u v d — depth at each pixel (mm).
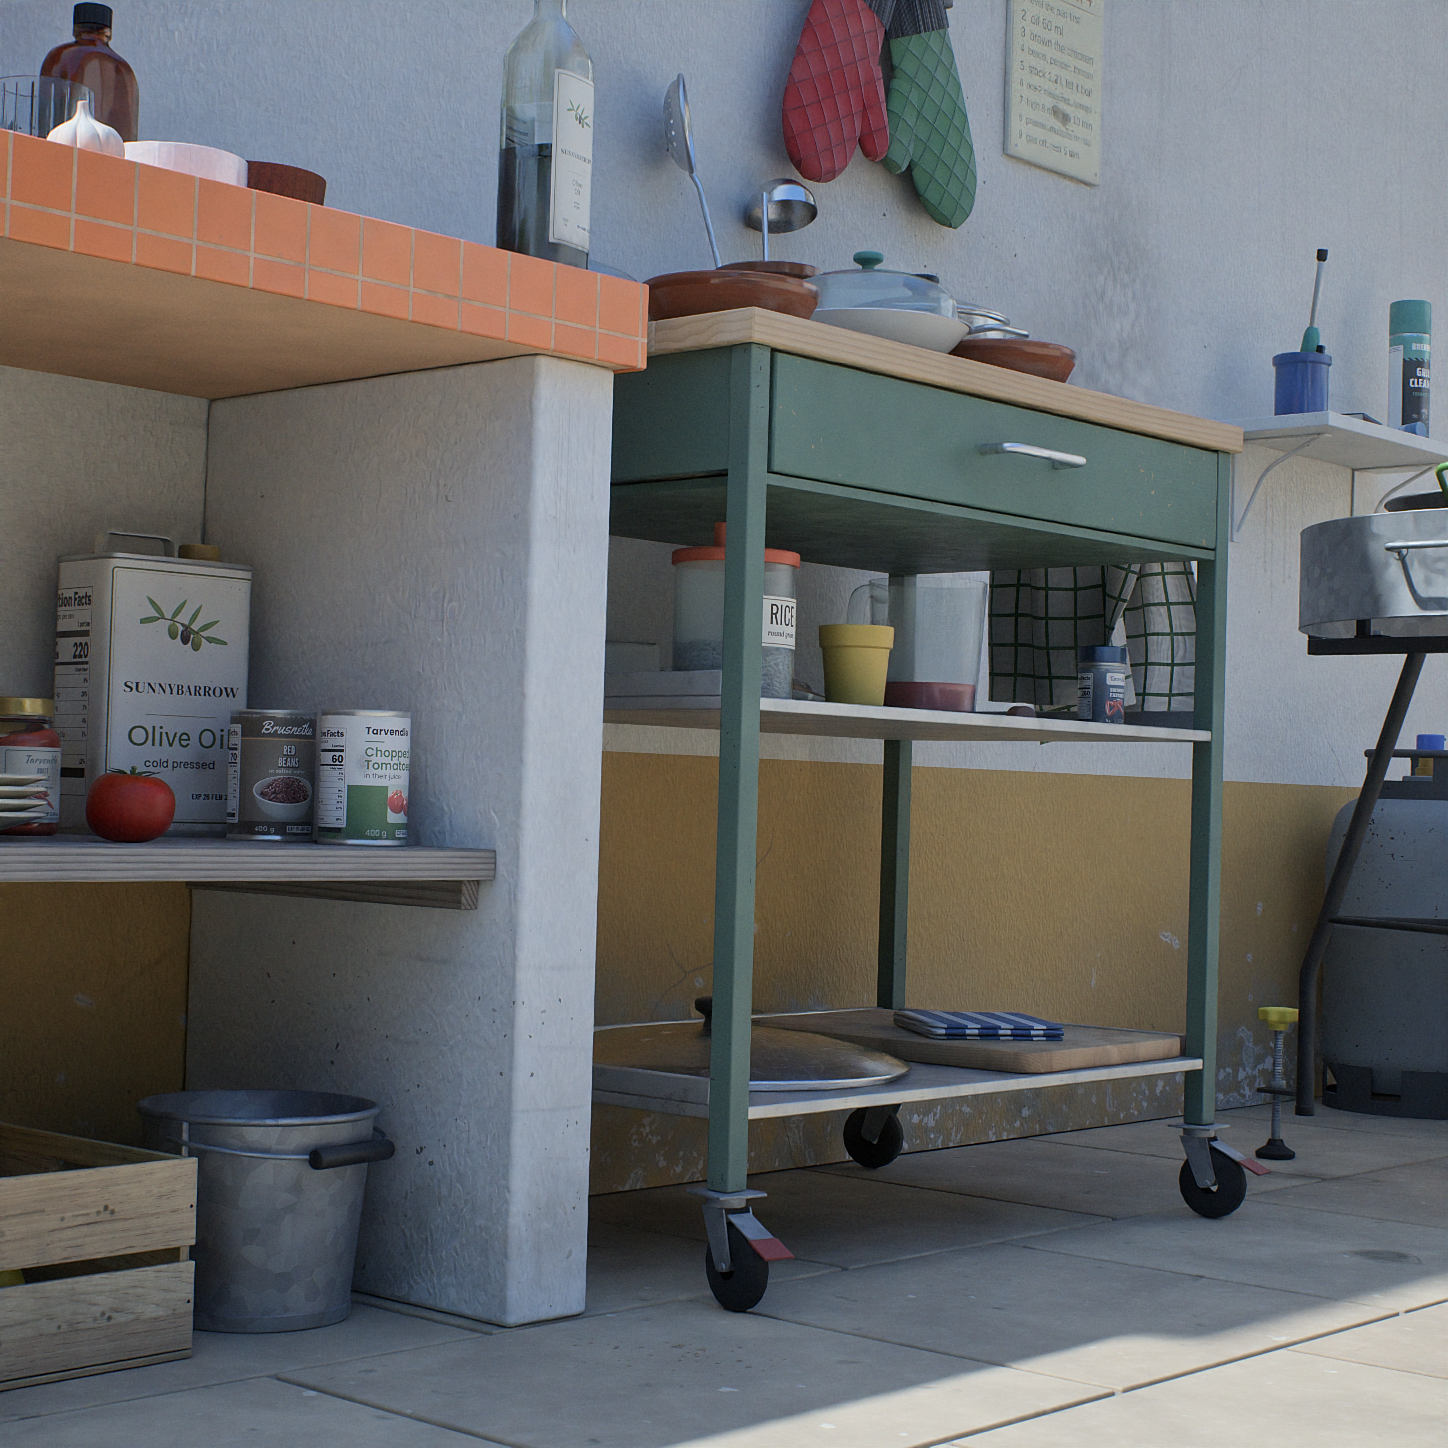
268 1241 1989
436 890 2086
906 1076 2439
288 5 2429
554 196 2092
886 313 2375
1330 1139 3386
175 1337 1886
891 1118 2988
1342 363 3954
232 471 2328
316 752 2228
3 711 2038
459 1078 2085
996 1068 2508
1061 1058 2522
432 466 2140
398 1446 1660
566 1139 2082
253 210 1815
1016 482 2440
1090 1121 3441
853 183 3063
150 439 2315
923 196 3106
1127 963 3507
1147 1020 3545
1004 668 2979
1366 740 4013
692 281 2228
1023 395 2435
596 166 2739
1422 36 4156
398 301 1916
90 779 2141
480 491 2098
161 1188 1876
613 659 2472
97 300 1889
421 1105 2116
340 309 1899
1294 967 3847
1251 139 3751
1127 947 3507
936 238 3184
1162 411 2617
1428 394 3909
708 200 2871
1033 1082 2470
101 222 1720
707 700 2180
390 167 2525
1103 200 3461
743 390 2164
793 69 2905
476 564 2097
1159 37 3566
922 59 3092
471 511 2104
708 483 2221
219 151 1899
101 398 2275
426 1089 2112
